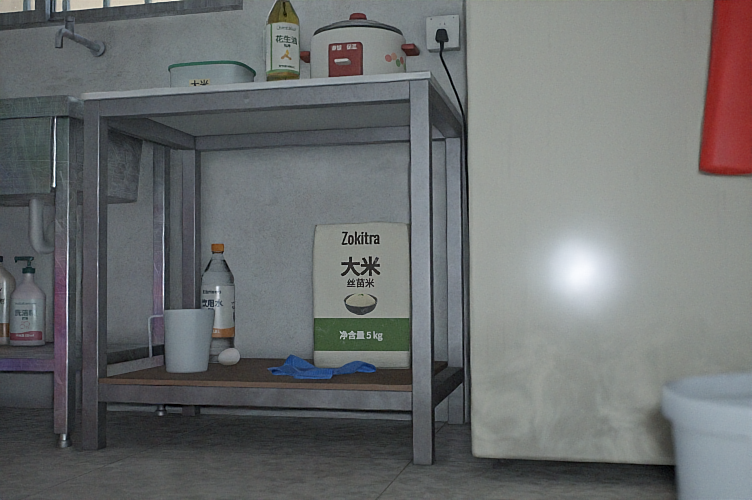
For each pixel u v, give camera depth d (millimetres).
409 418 2283
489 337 1594
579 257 1561
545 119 1585
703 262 1512
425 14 2313
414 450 1724
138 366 2471
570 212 1568
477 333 1599
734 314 1497
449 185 2232
